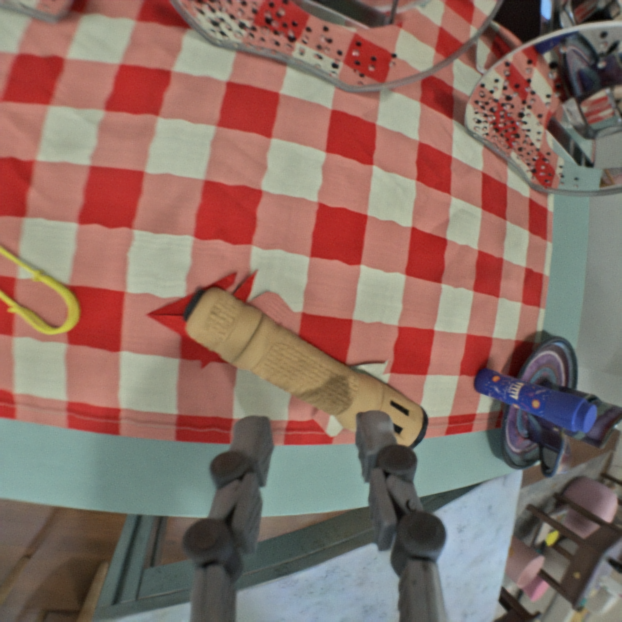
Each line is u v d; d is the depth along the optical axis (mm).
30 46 99
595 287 294
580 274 245
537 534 1467
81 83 111
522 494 1553
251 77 138
